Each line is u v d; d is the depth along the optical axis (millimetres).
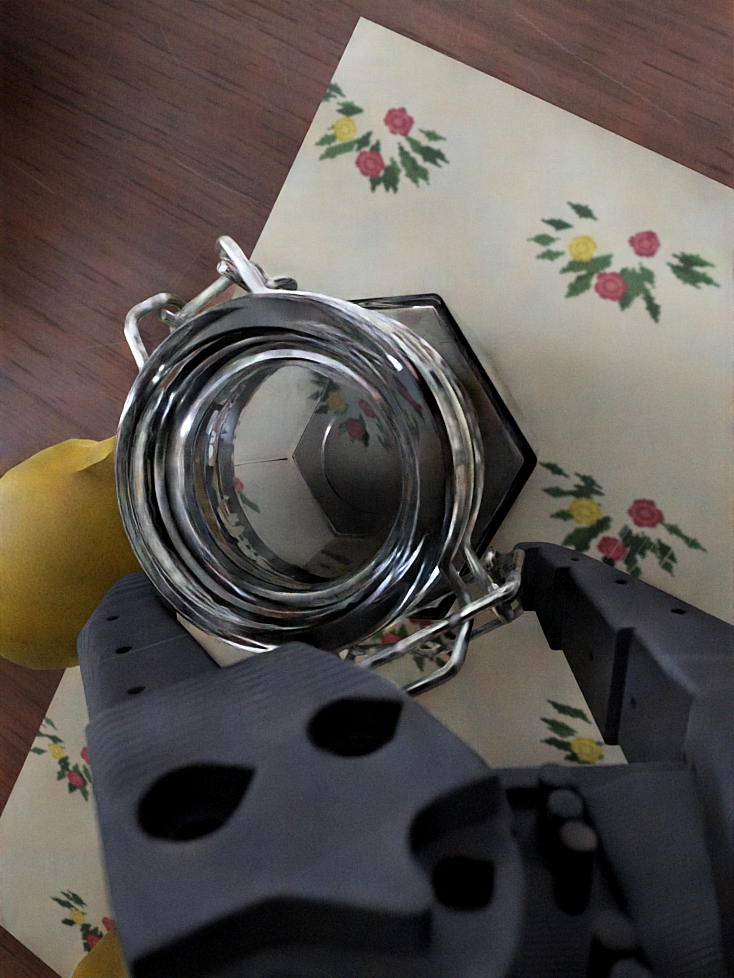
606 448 146
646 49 134
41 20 171
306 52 153
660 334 140
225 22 158
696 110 133
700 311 137
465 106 145
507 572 98
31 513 137
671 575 146
